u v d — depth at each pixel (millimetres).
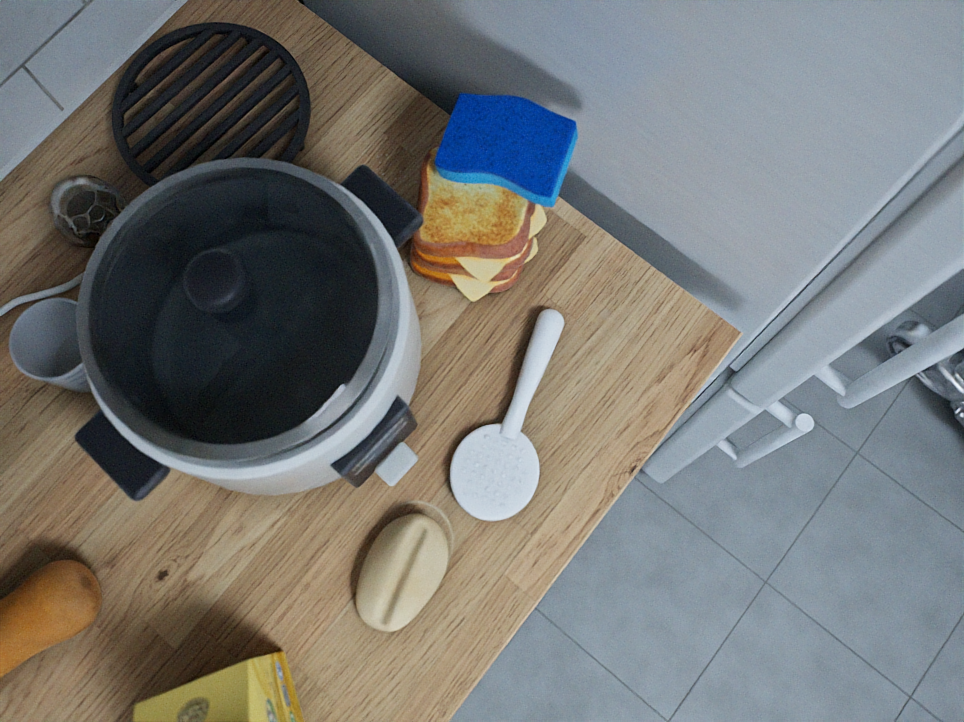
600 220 865
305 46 847
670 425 754
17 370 766
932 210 535
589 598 1599
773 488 1649
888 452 1666
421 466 745
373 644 709
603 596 1599
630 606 1595
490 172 690
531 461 732
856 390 870
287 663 703
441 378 765
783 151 585
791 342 797
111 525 733
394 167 815
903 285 614
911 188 550
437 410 757
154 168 799
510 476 728
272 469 605
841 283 669
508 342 773
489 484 727
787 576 1609
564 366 767
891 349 1593
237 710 576
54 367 767
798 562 1615
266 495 739
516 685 1561
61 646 709
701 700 1556
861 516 1636
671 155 682
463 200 717
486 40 734
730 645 1579
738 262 745
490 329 776
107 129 824
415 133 824
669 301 782
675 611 1593
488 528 732
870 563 1615
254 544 729
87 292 611
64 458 747
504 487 726
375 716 696
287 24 853
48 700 699
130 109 830
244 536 731
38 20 742
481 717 1548
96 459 631
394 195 682
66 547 729
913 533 1628
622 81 646
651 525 1631
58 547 729
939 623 1589
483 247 708
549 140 686
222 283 560
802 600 1598
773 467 1658
